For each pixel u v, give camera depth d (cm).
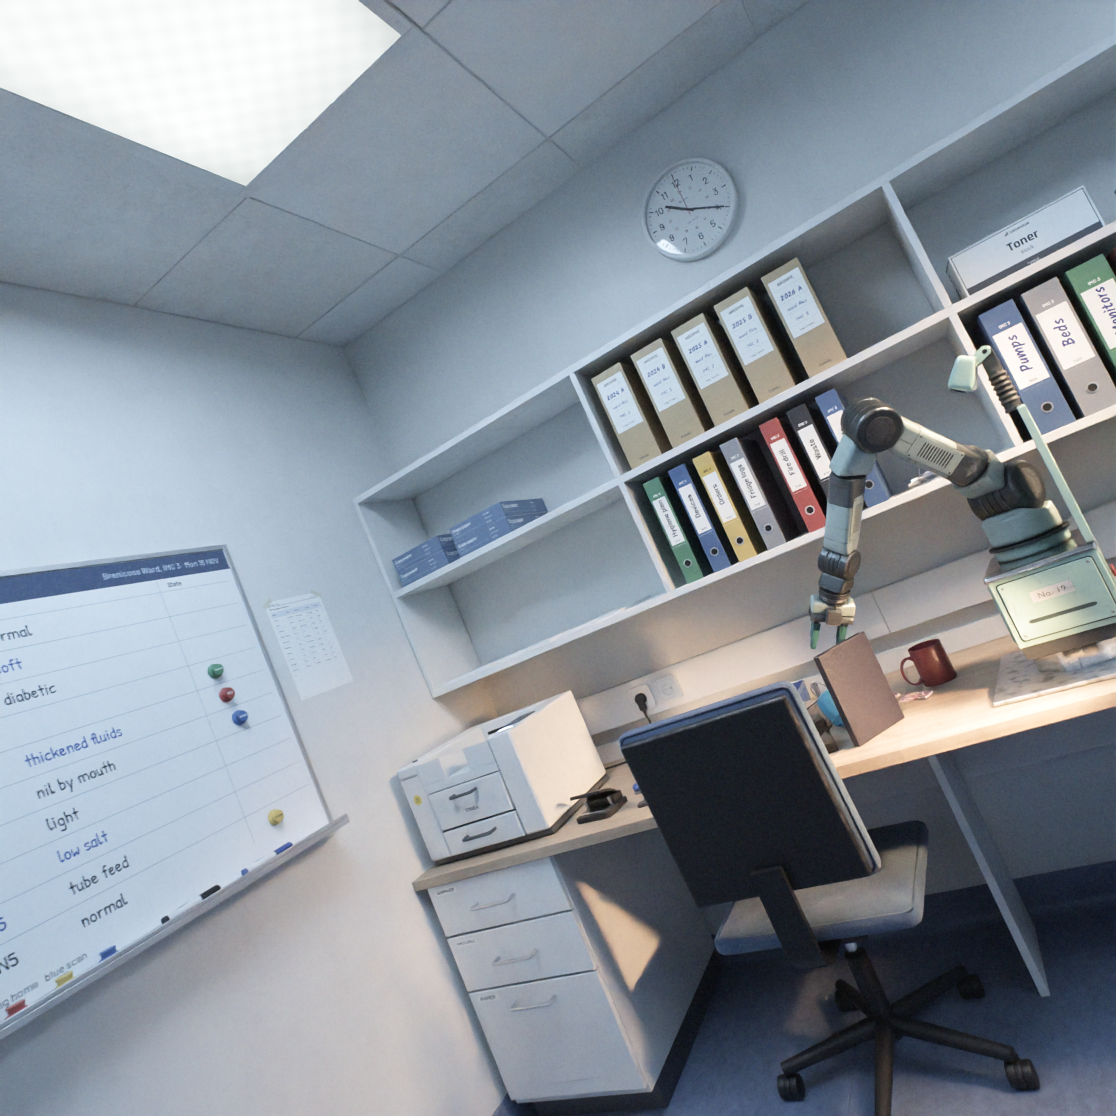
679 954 225.7
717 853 161.1
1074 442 193.3
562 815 206.4
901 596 210.3
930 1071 168.7
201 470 212.6
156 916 154.4
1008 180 194.3
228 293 229.0
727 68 222.1
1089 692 140.2
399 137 194.9
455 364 273.0
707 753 157.7
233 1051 157.3
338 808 203.9
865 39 205.6
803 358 192.8
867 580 218.3
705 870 163.1
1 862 136.9
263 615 209.7
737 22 206.7
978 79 195.1
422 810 216.9
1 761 143.3
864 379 213.7
